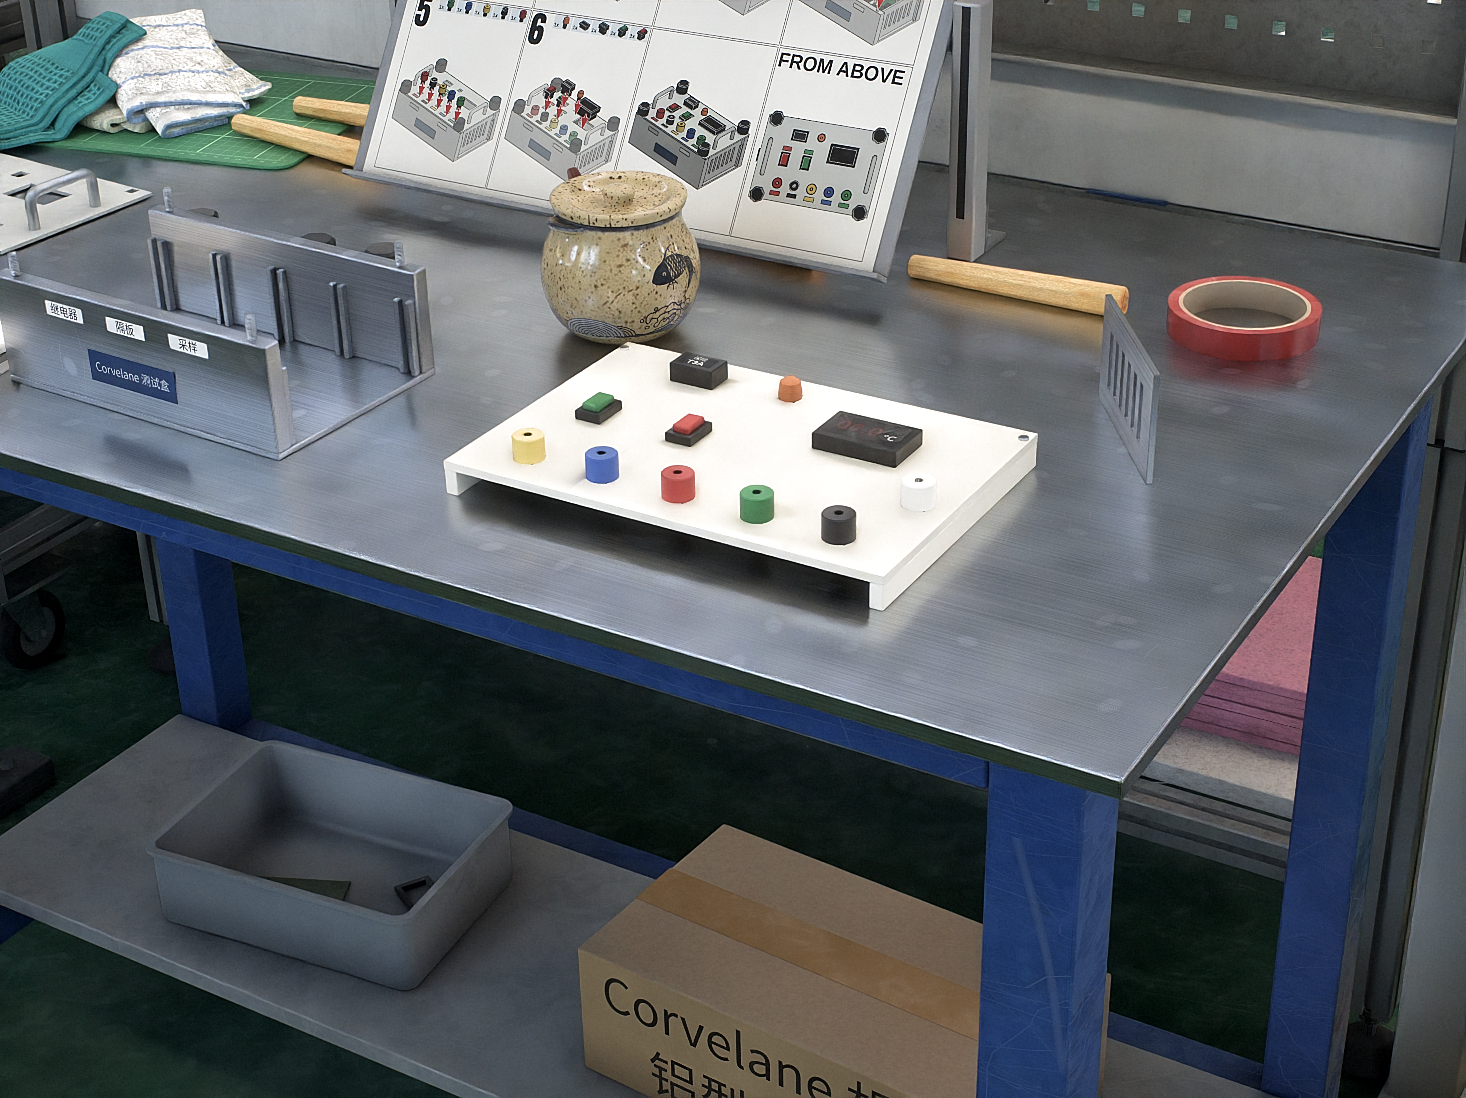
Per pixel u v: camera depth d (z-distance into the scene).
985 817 2.507
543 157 1.625
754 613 1.150
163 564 2.252
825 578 1.180
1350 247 1.571
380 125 1.691
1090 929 1.147
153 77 1.828
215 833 2.086
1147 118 1.858
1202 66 1.811
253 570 3.027
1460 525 1.867
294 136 1.774
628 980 1.778
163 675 2.799
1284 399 1.359
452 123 1.663
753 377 1.352
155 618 2.793
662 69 1.589
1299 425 1.328
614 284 1.404
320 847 2.122
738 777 2.583
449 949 1.987
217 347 1.300
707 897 1.852
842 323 1.472
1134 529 1.220
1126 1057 1.854
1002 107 1.920
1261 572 1.177
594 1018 1.822
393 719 2.702
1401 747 1.993
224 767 2.246
